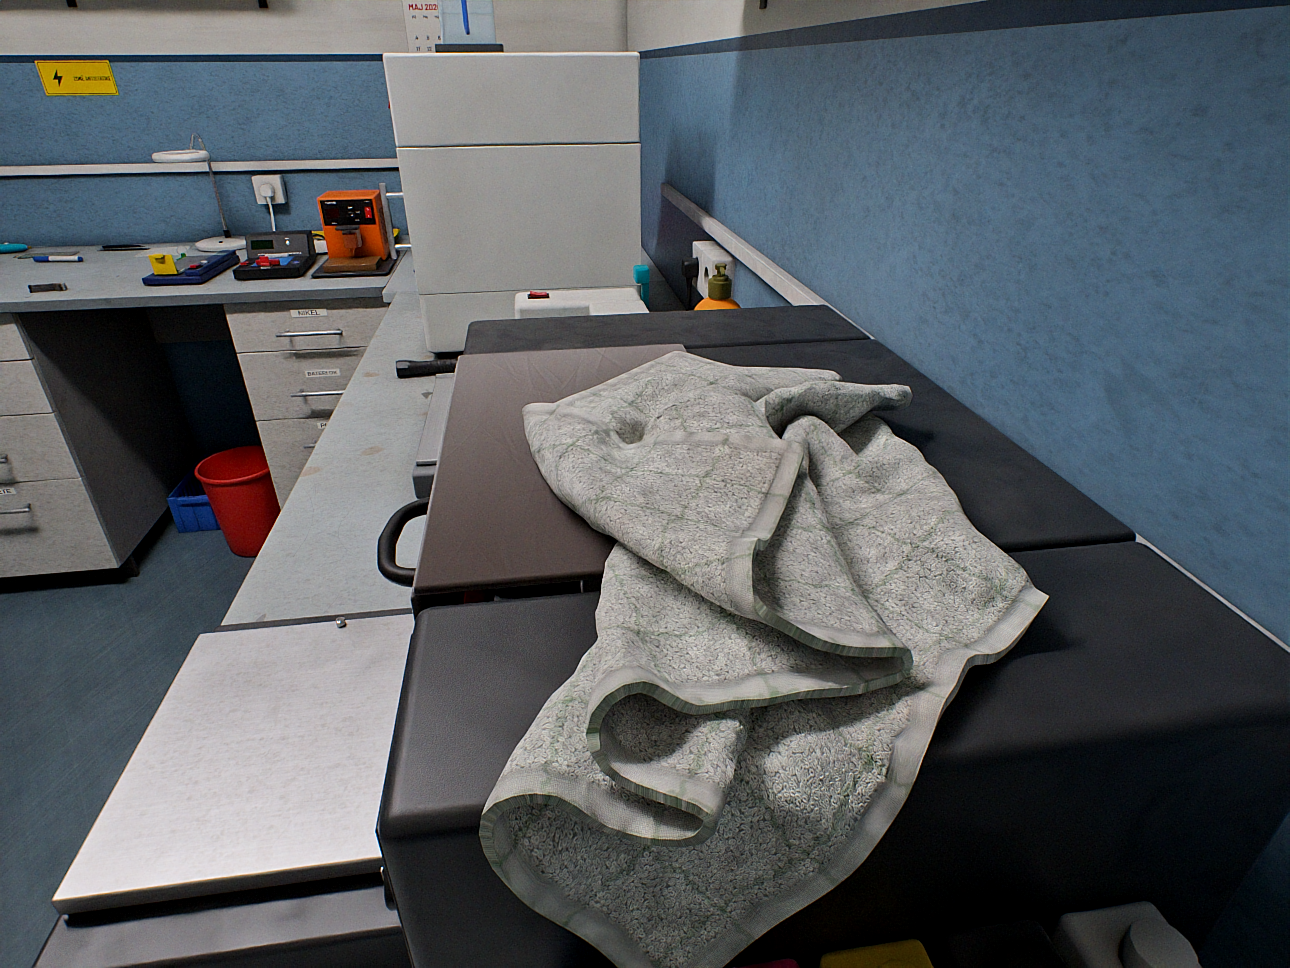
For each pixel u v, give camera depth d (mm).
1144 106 431
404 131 1248
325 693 555
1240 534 392
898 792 232
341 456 1089
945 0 620
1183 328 416
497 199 1320
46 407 1989
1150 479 447
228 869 433
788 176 1017
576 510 345
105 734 1787
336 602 790
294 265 2030
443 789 230
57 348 2036
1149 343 440
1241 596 394
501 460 413
